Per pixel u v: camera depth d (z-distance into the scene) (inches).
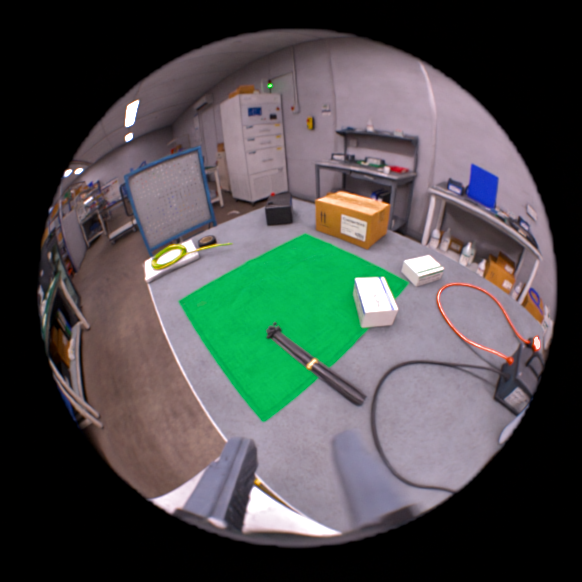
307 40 44.55
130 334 53.68
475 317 14.86
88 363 42.23
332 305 17.57
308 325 16.18
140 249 100.52
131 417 32.93
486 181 38.45
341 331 15.44
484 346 12.40
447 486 4.74
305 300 18.09
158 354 48.63
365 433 9.74
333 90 69.98
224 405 11.53
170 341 15.39
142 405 36.37
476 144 40.69
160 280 22.05
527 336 11.17
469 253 55.74
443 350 13.11
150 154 255.29
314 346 14.73
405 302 17.25
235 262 23.42
